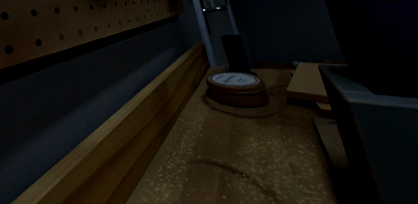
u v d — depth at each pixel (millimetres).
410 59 110
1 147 143
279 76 383
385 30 117
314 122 230
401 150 107
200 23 625
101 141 175
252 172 190
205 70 464
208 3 863
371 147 113
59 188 137
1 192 137
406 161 106
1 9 139
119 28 243
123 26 251
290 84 300
